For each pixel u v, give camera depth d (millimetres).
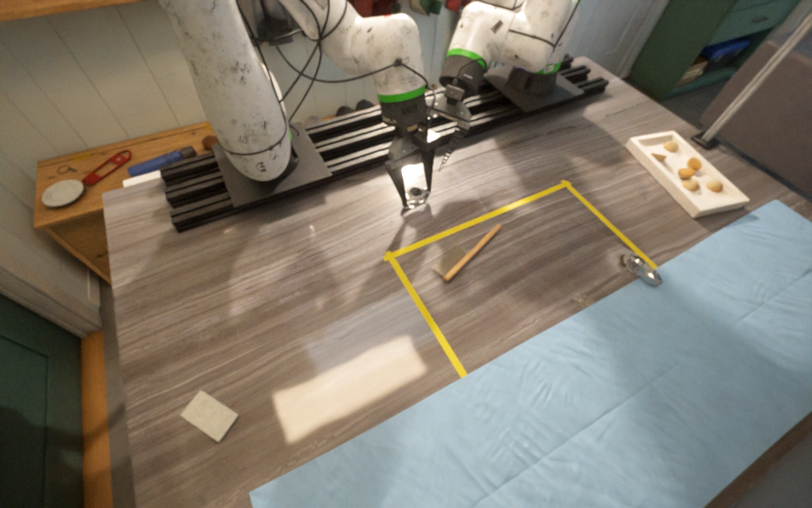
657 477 612
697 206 931
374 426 642
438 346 730
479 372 702
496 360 717
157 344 713
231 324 741
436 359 715
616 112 1212
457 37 849
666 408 676
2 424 1004
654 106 1239
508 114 1118
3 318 1146
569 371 709
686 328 770
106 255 1481
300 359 705
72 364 1375
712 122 1945
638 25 2430
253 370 690
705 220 949
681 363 726
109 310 1567
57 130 1382
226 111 576
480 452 624
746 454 636
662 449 636
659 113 1217
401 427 642
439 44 1851
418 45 694
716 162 1083
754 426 663
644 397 686
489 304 787
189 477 590
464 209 942
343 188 970
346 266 830
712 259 876
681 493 600
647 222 938
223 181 915
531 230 910
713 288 829
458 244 877
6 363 1093
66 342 1390
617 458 626
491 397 676
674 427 657
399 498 583
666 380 706
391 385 683
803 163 1680
